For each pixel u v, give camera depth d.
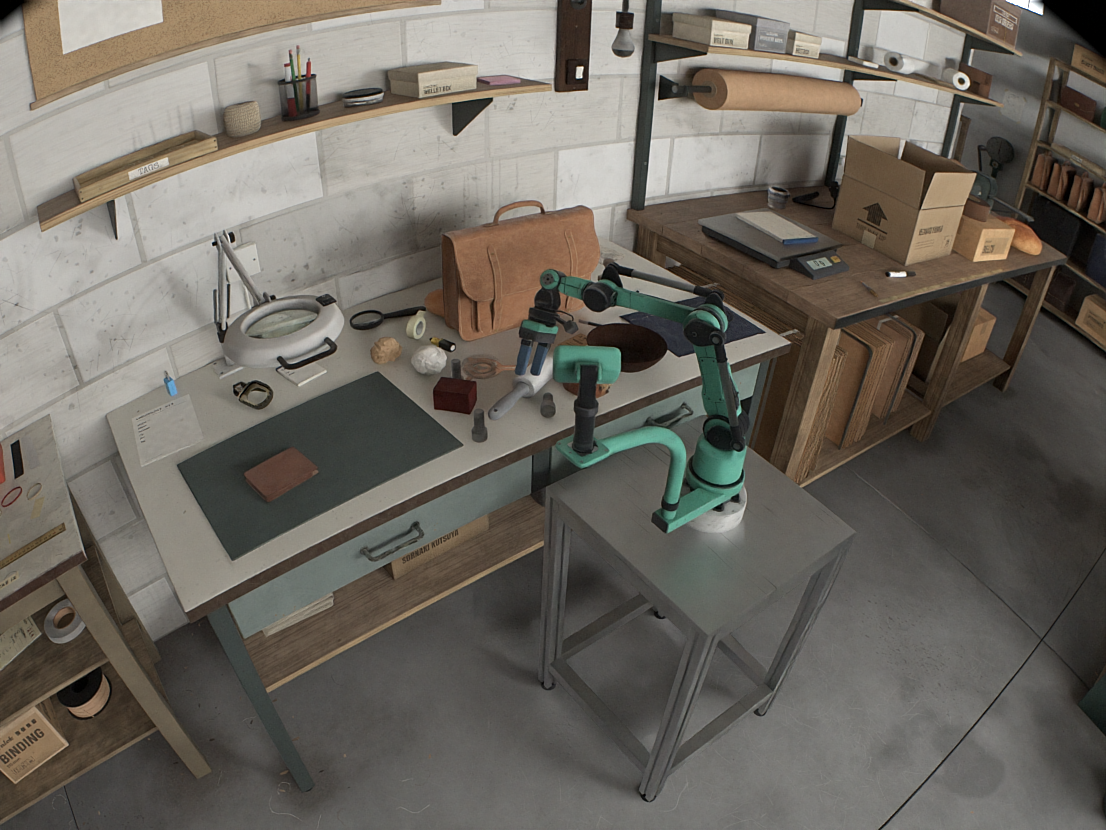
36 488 1.218
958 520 2.472
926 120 2.372
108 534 1.724
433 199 1.625
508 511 2.138
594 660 2.069
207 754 1.864
